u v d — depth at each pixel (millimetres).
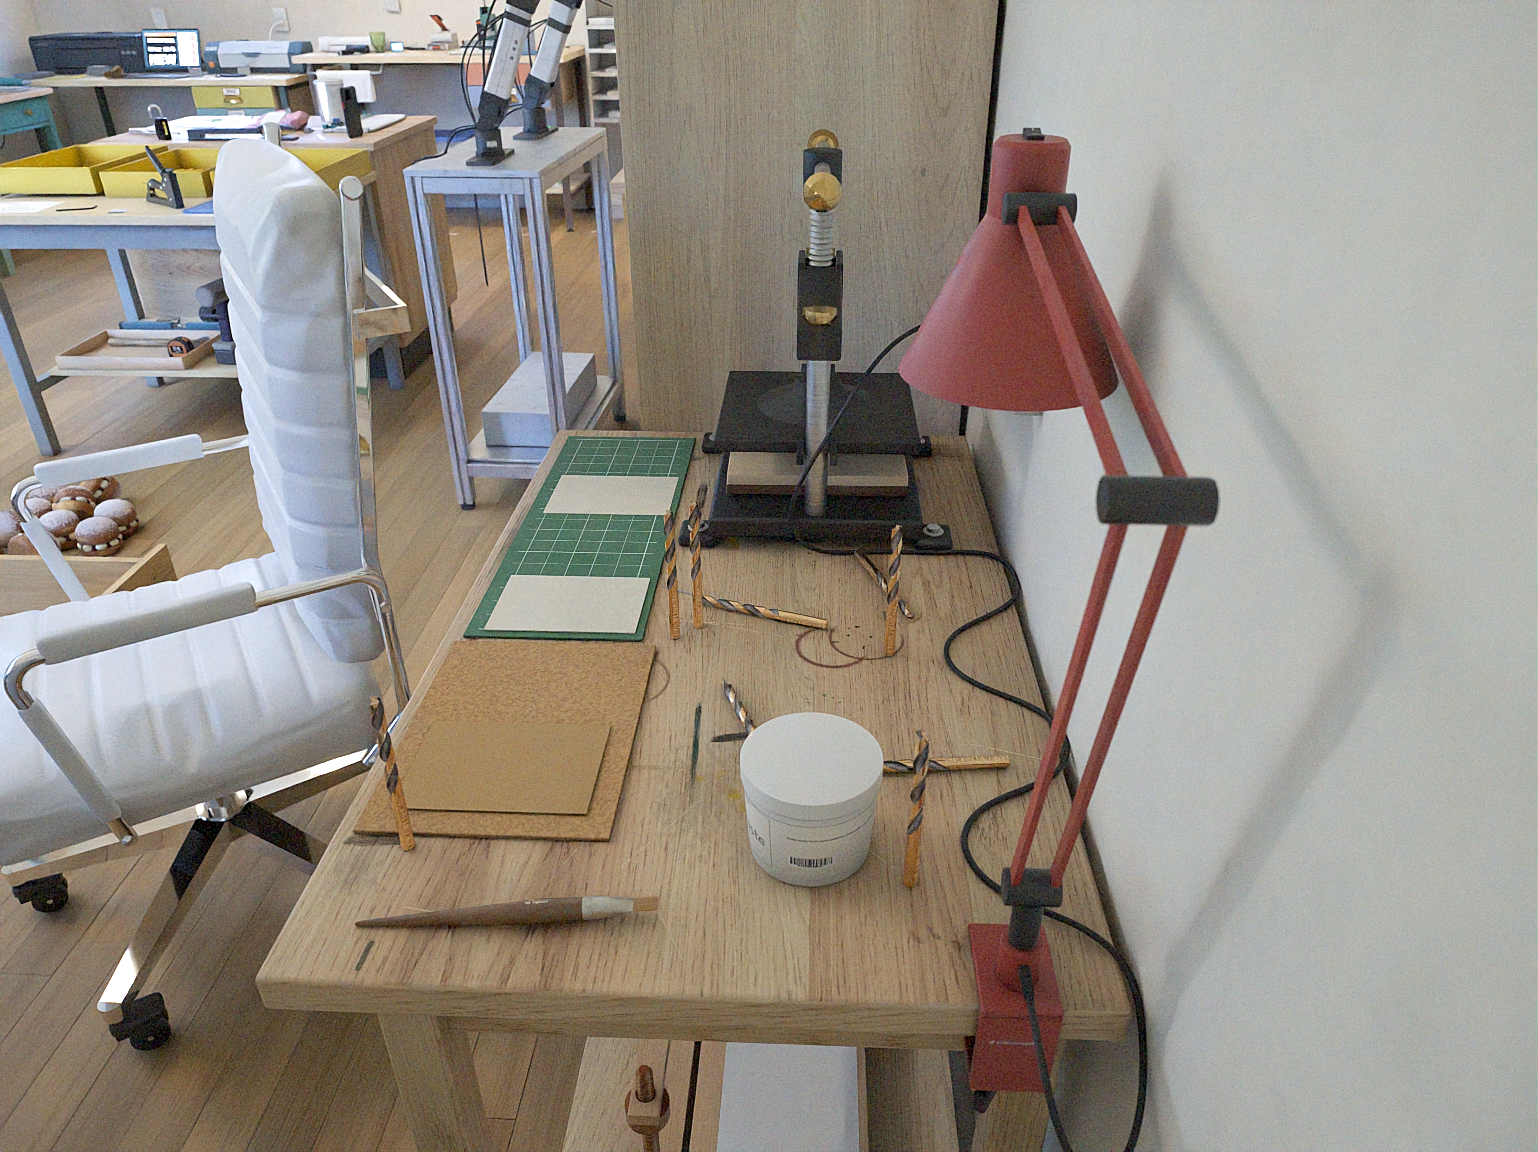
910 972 674
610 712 899
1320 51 452
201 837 1623
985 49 1254
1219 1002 541
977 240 685
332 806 1905
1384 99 399
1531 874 309
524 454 2873
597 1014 670
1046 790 544
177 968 1598
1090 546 814
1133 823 692
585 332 4288
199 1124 1384
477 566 2651
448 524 2847
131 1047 1482
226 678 1422
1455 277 353
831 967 677
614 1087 1213
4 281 5006
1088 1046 788
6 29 5790
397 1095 1421
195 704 1391
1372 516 403
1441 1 363
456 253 5431
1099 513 414
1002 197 667
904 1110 1189
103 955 1619
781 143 1316
